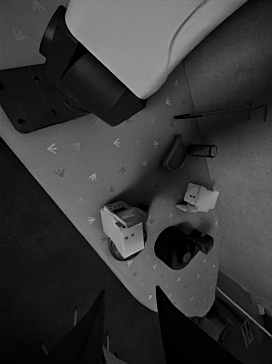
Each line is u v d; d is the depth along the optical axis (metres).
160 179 0.351
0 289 0.982
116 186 0.297
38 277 1.087
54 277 1.146
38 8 0.194
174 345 0.083
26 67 0.190
